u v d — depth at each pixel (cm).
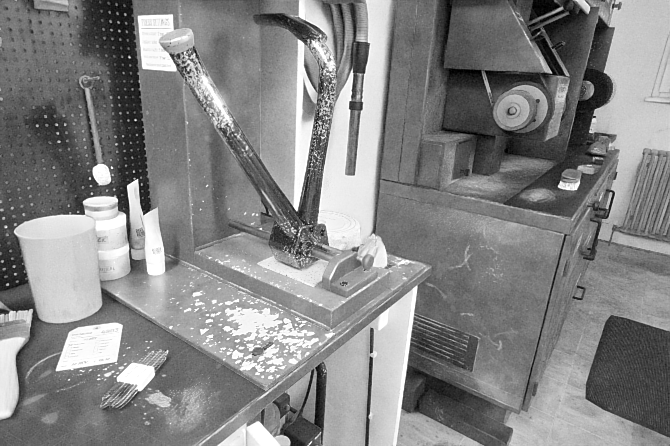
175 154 68.8
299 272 66.5
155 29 64.1
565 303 165.5
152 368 48.5
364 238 159.8
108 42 68.5
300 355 52.9
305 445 88.1
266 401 48.1
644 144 322.9
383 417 95.9
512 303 135.4
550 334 143.6
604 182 191.6
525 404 143.1
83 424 42.2
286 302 62.1
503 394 144.9
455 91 160.8
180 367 50.9
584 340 214.8
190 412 44.4
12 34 58.3
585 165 183.8
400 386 90.9
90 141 69.8
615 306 249.5
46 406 44.1
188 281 69.2
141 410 44.3
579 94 195.5
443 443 149.7
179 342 55.4
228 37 68.0
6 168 61.4
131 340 55.2
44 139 64.4
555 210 126.0
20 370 48.9
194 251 72.8
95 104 69.1
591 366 195.0
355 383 98.4
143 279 69.0
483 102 156.0
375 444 99.4
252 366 50.5
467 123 161.1
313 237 66.3
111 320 59.2
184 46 50.2
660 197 325.1
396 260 81.5
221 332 56.6
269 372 49.7
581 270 209.2
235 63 70.3
